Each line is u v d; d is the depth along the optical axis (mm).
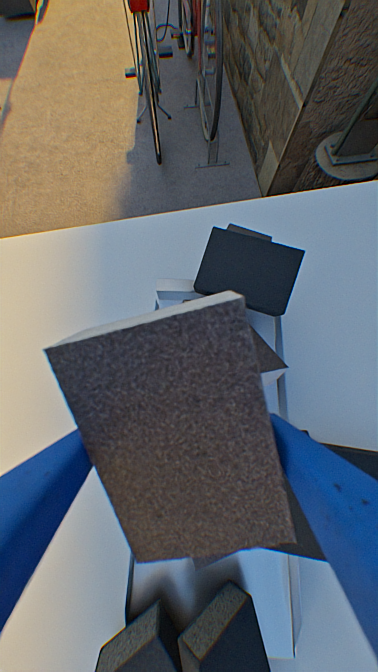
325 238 340
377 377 280
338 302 310
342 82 922
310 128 1082
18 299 319
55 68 1941
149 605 221
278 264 216
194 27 1529
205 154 1622
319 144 1009
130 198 1519
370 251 332
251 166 1582
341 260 329
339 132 1028
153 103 1071
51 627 218
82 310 313
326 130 1101
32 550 53
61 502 65
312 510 62
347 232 342
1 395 282
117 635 205
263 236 309
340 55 841
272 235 343
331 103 991
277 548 198
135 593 224
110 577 228
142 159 1619
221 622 187
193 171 1578
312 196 363
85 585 227
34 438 267
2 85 1886
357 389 277
